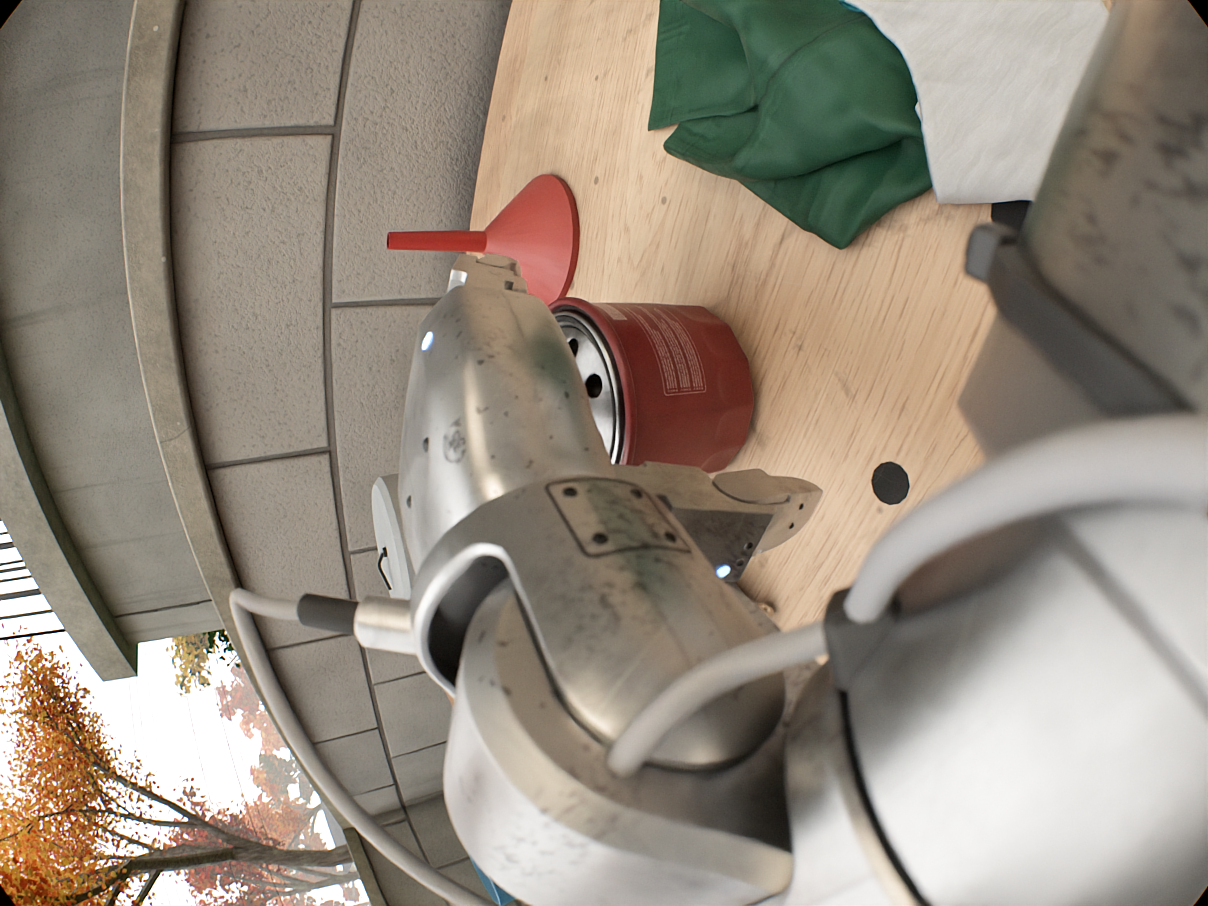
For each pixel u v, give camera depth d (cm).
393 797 136.3
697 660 6.3
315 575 75.4
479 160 54.2
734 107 22.3
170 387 46.0
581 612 6.8
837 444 22.3
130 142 30.1
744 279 25.3
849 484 22.0
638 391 21.2
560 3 34.3
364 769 117.7
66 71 58.4
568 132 36.4
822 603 23.9
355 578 80.5
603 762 5.5
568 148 36.7
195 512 55.5
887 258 18.6
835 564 23.1
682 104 25.5
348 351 59.5
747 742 5.9
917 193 16.2
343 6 35.6
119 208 90.2
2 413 83.9
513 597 7.4
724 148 23.5
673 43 25.2
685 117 25.3
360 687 97.1
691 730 5.7
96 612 132.7
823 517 23.4
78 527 124.1
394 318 60.4
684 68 25.0
